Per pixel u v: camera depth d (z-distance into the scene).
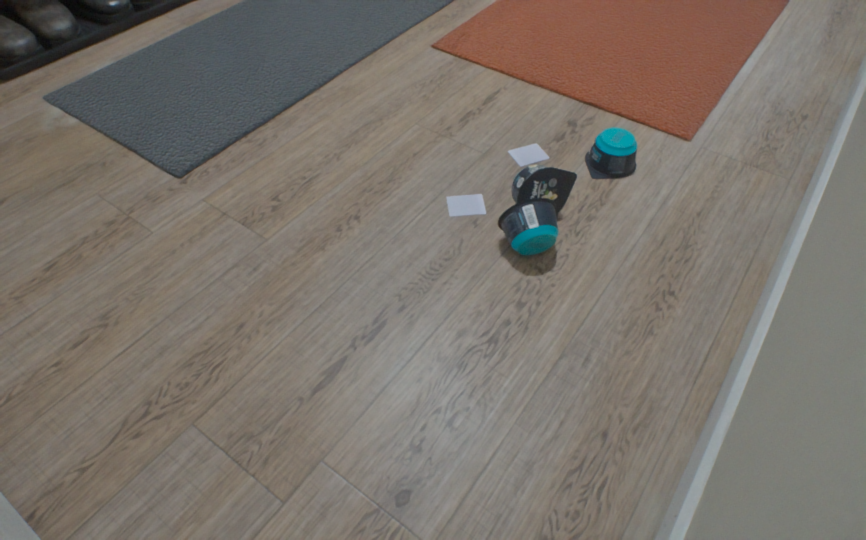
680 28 1.460
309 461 0.708
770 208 1.019
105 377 0.787
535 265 0.927
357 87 1.283
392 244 0.957
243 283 0.900
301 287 0.895
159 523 0.659
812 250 0.742
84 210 1.011
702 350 0.819
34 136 1.157
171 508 0.670
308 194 1.041
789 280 0.785
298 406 0.758
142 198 1.033
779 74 1.326
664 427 0.740
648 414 0.752
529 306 0.871
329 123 1.190
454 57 1.374
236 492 0.683
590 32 1.446
